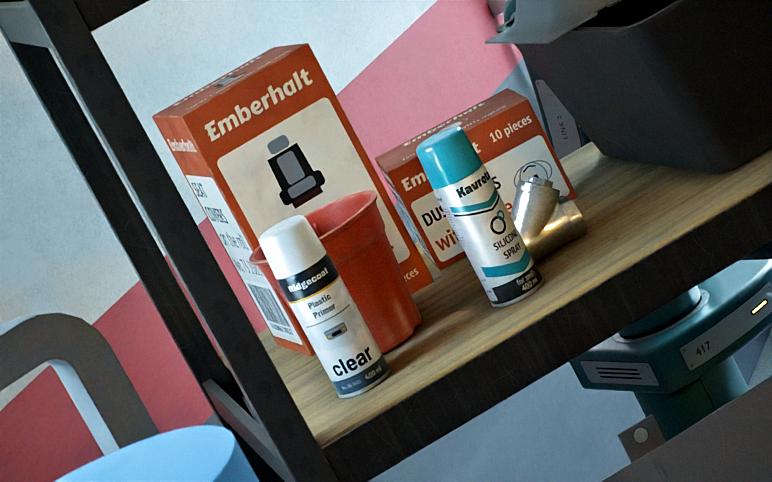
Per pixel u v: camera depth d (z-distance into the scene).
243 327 2.193
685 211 2.366
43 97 2.680
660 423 3.439
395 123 4.193
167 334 3.290
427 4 4.507
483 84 4.614
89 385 1.377
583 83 2.618
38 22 2.123
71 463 2.986
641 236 2.360
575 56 2.568
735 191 2.344
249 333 2.195
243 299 3.508
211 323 2.184
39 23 2.119
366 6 4.258
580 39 2.505
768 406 2.293
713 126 2.394
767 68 2.398
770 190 2.325
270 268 2.406
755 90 2.400
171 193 2.160
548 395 4.369
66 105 2.688
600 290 2.288
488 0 4.774
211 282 2.180
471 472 3.977
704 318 3.326
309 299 2.302
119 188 2.716
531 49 2.703
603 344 3.442
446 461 3.909
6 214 3.050
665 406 3.413
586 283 2.297
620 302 2.295
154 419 3.187
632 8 2.801
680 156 2.497
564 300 2.282
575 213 2.458
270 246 2.295
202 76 3.634
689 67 2.365
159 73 3.521
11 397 2.924
